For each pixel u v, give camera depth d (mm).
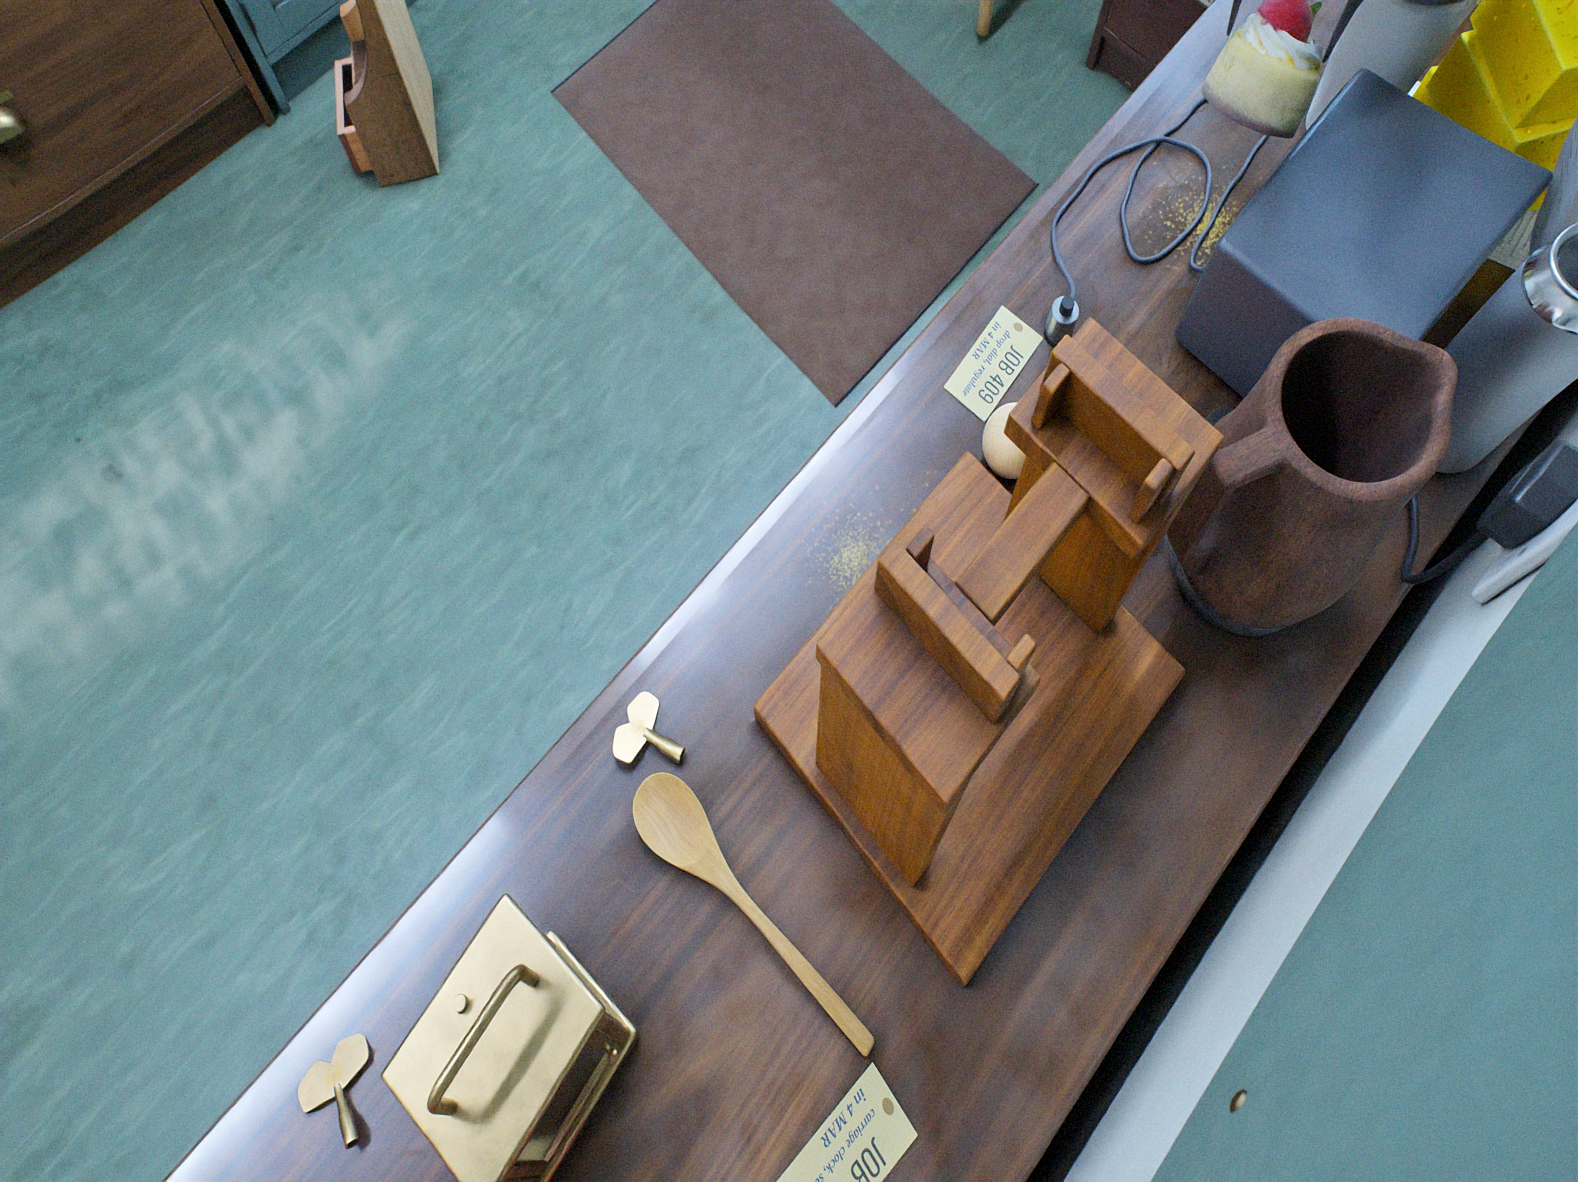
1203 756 715
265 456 1788
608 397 1809
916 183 1952
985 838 679
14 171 1802
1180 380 829
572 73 2096
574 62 2114
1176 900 680
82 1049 1443
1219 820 698
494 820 717
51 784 1584
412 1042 538
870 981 668
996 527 765
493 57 2127
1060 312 826
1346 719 792
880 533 789
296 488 1762
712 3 2153
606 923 688
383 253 1947
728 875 682
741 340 1843
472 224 1966
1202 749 717
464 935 689
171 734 1605
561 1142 620
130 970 1477
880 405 833
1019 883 668
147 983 1469
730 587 777
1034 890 685
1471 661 608
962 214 1920
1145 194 901
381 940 691
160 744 1600
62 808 1569
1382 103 787
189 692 1630
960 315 862
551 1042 535
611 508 1724
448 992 547
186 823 1552
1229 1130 399
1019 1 2124
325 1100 650
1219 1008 594
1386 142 773
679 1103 646
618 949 682
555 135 2042
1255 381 790
